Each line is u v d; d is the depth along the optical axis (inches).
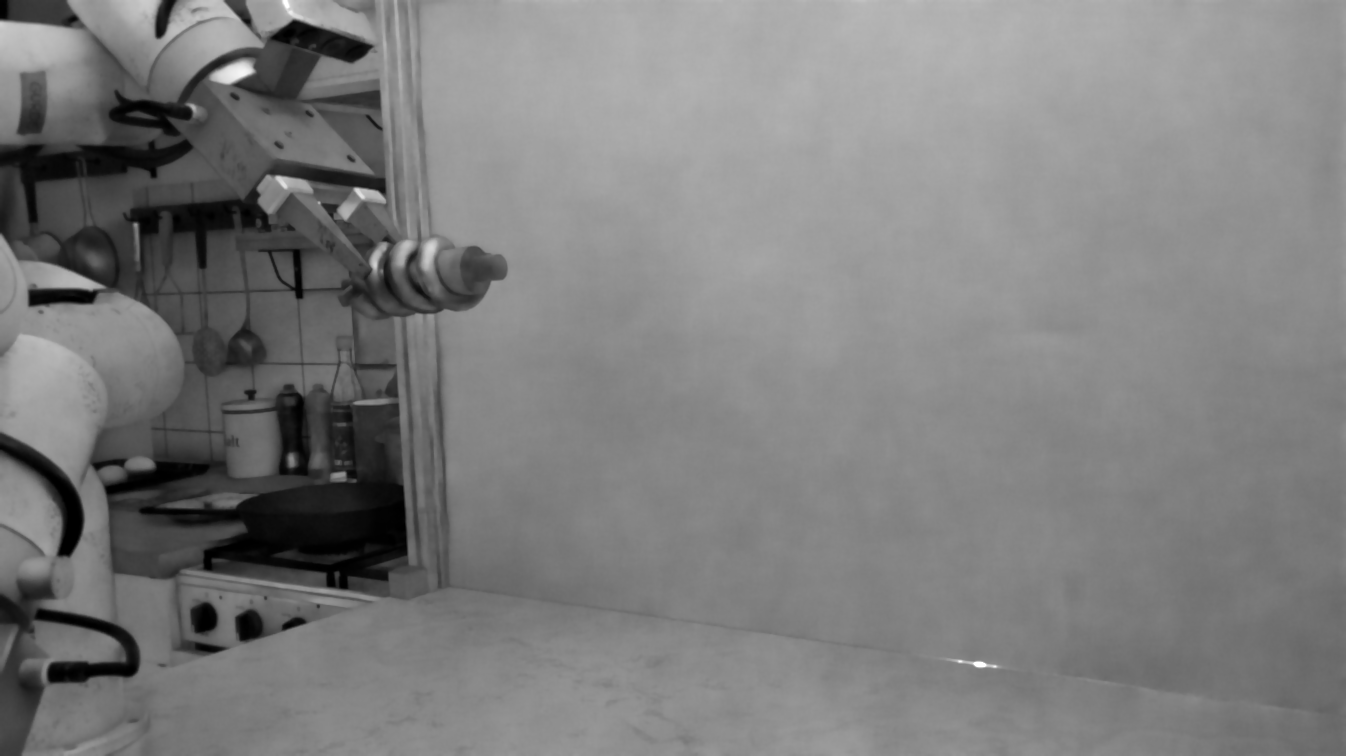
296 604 69.67
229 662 43.78
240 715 38.47
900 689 38.39
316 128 32.21
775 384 43.49
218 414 108.98
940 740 34.30
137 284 109.45
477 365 50.91
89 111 32.31
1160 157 35.94
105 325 36.87
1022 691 37.79
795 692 38.50
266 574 73.87
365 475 92.50
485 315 50.43
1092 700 36.82
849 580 42.64
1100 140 36.80
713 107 43.79
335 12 30.87
